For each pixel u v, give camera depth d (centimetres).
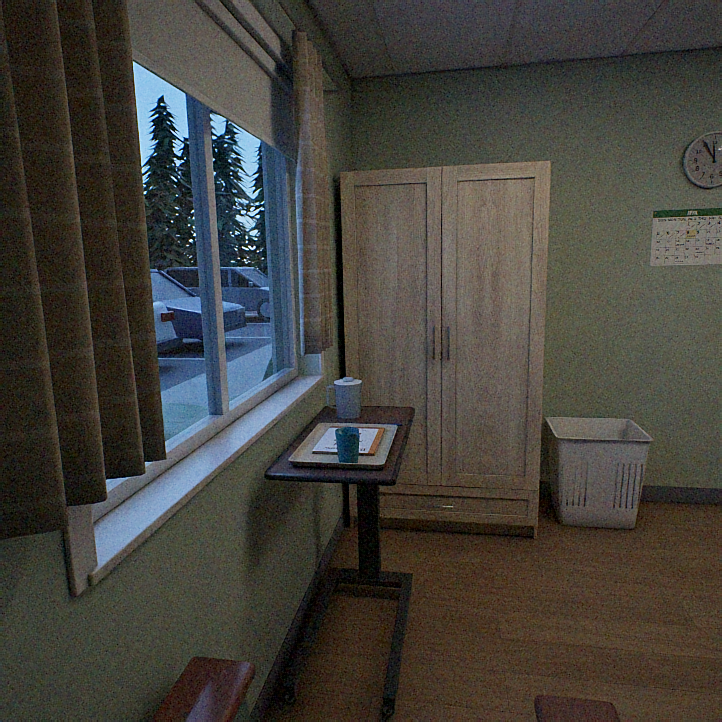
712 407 313.6
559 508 300.1
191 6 133.8
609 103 295.7
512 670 195.7
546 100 300.8
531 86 300.9
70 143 72.1
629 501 291.1
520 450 279.3
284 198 232.7
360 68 299.6
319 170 203.1
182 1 129.5
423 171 263.0
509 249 263.1
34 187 70.7
